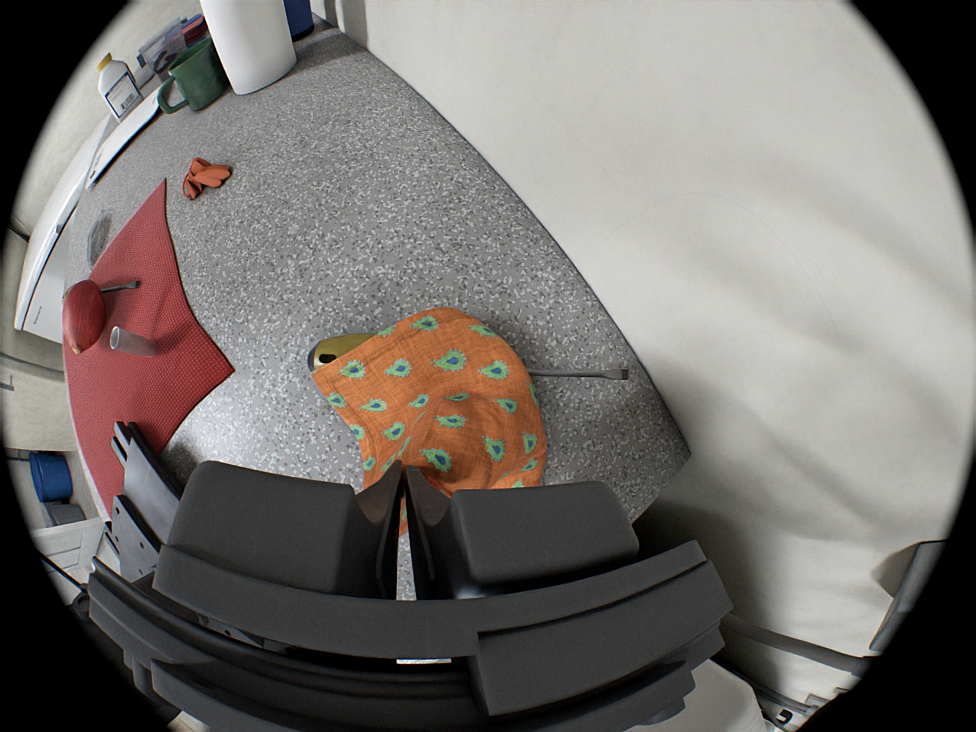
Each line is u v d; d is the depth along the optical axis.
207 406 0.171
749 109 0.069
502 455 0.148
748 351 0.140
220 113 0.215
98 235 0.150
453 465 0.128
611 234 0.192
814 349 0.096
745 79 0.060
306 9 0.212
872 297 0.055
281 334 0.194
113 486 0.118
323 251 0.211
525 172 0.224
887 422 0.055
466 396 0.171
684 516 0.304
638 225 0.167
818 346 0.094
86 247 0.140
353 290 0.210
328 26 0.273
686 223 0.137
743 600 0.240
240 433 0.174
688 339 0.182
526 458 0.173
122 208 0.167
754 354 0.137
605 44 0.098
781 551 0.156
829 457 0.099
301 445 0.183
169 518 0.114
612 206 0.176
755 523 0.185
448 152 0.246
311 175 0.220
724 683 0.053
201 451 0.163
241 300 0.192
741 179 0.094
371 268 0.215
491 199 0.243
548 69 0.137
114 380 0.144
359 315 0.207
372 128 0.239
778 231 0.091
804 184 0.067
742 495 0.192
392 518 0.071
